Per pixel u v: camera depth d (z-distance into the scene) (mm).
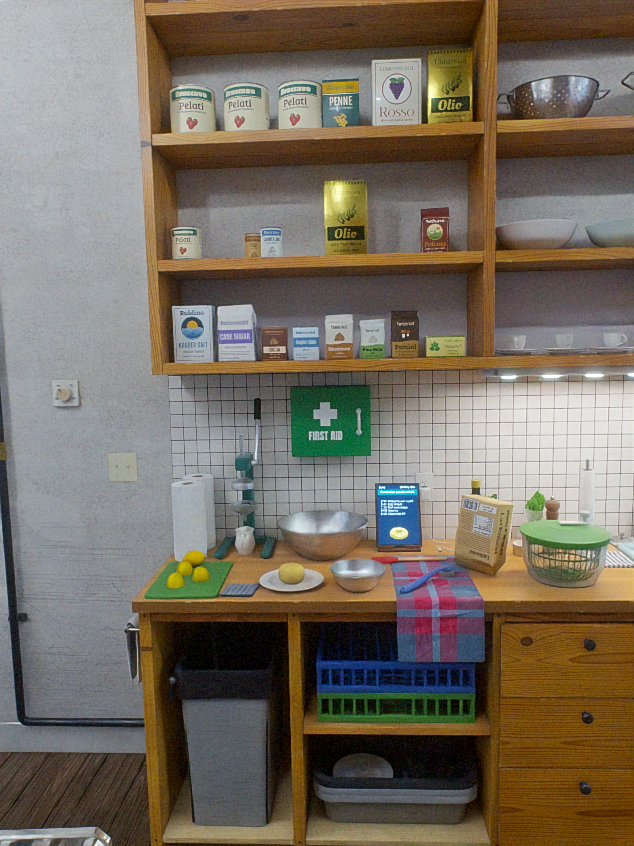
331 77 2431
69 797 2505
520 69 2396
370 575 2016
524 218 2457
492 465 2571
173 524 2408
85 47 2460
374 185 2468
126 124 2485
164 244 2325
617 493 2560
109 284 2559
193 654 2314
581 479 2451
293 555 2444
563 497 2572
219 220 2511
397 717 2098
